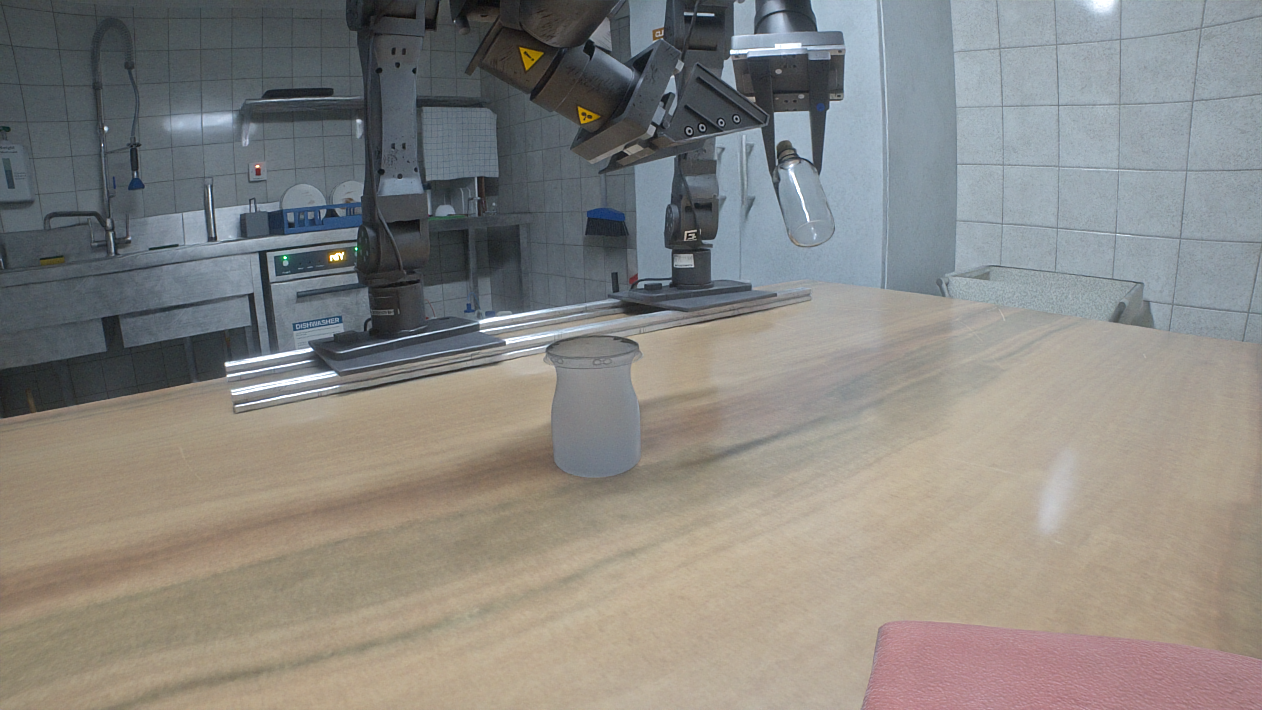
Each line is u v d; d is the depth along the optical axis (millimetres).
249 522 345
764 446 451
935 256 1473
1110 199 1214
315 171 2852
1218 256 1052
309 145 2808
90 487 376
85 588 260
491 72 421
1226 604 218
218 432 498
